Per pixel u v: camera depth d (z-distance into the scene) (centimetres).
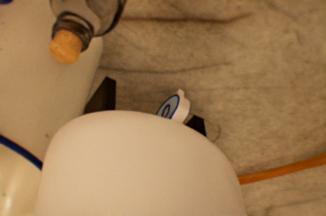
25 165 34.4
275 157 42.8
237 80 35.3
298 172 44.1
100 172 12.2
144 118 14.1
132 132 13.4
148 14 31.7
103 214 11.1
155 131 13.7
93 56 32.2
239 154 43.6
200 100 38.2
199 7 30.4
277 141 40.7
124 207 11.3
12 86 25.2
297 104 36.2
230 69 34.5
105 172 12.2
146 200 11.6
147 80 37.4
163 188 12.1
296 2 28.6
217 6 30.0
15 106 24.7
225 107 38.3
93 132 13.3
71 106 28.6
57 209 11.6
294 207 49.8
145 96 39.2
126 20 32.6
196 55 34.0
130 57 35.6
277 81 34.6
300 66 32.9
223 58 33.7
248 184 47.8
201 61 34.4
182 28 32.1
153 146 13.2
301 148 40.9
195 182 12.9
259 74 34.3
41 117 25.8
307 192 46.7
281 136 40.0
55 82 27.5
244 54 33.0
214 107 38.6
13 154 34.7
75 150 12.9
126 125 13.6
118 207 11.3
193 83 36.6
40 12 29.2
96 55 32.8
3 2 28.6
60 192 12.0
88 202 11.4
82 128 13.6
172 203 11.9
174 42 33.4
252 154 43.2
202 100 38.1
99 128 13.4
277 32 30.8
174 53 34.3
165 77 36.7
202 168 13.6
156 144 13.3
